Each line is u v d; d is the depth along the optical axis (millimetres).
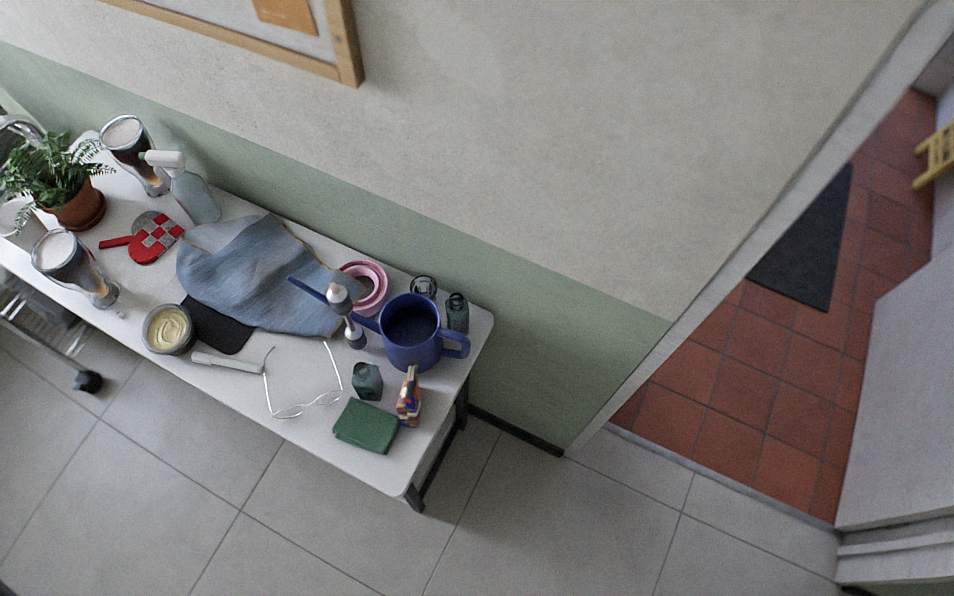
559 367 1154
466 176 754
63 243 922
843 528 1586
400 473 925
